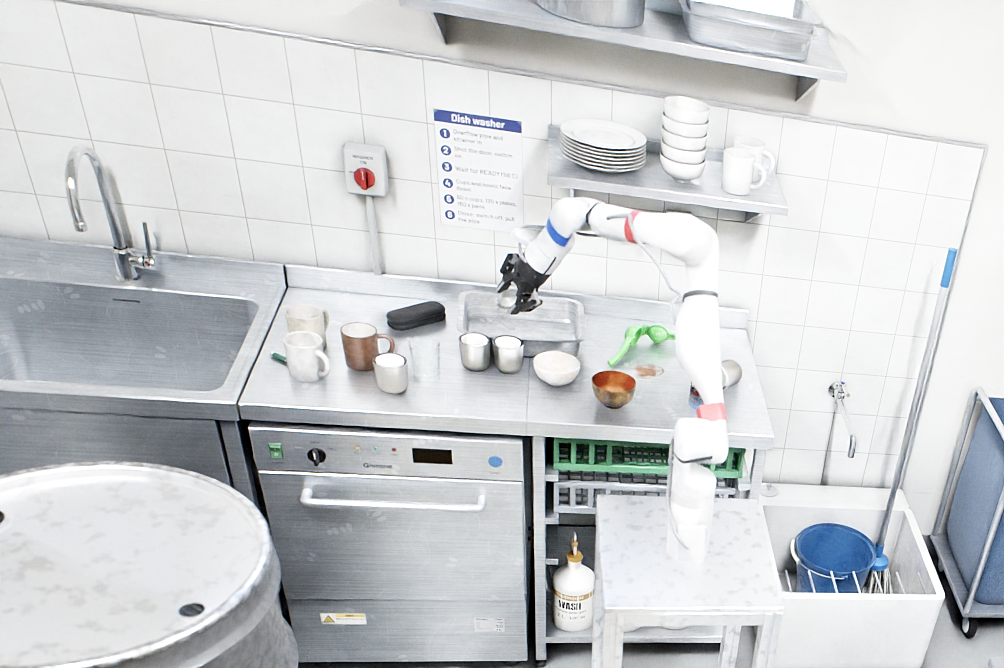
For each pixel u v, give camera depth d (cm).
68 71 241.2
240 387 242.5
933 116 294.4
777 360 332.5
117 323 268.6
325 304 278.2
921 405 356.1
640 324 307.9
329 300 280.2
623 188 260.2
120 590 194.4
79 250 263.5
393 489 261.0
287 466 250.4
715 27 243.3
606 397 264.7
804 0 263.6
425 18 251.2
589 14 235.8
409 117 263.6
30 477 209.0
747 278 312.2
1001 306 339.4
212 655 194.0
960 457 376.0
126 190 259.7
